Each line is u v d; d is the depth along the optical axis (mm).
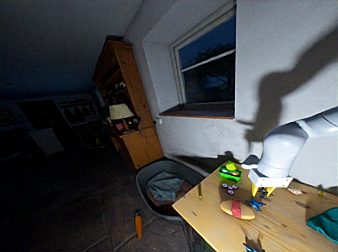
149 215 1031
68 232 988
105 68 1500
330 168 487
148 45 1094
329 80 400
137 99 1320
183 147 1267
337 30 352
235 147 784
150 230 911
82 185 1581
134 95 1290
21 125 4130
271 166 333
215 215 482
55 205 1304
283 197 515
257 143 666
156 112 1392
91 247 858
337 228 366
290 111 506
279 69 478
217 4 744
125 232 923
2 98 3585
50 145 2811
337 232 359
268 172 346
